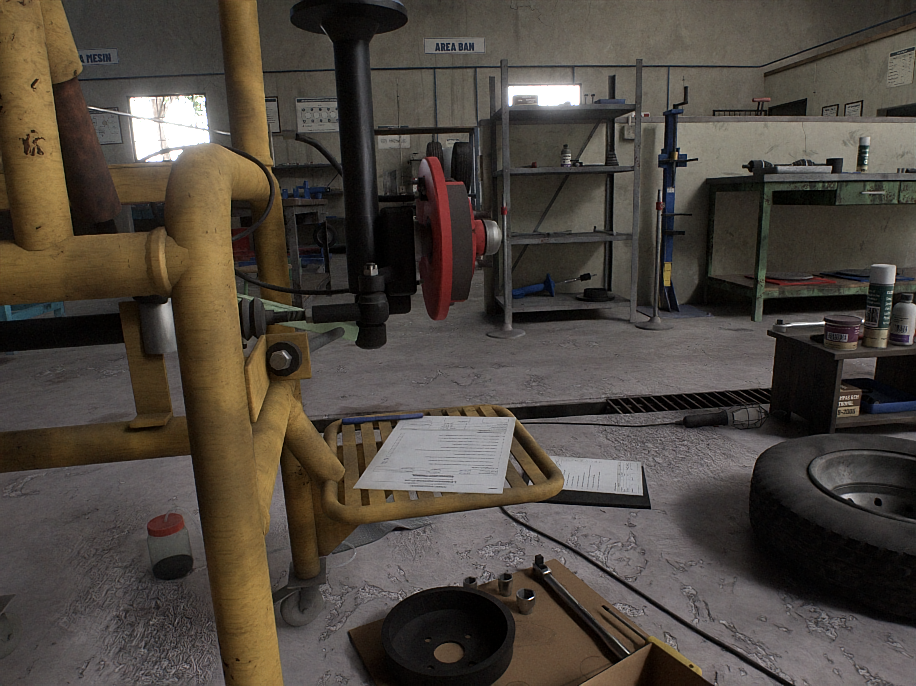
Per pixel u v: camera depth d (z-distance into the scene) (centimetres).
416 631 108.1
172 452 70.7
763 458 140.1
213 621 113.7
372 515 79.4
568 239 356.3
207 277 44.3
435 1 904.4
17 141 40.2
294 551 107.7
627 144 394.3
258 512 49.3
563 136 389.4
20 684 97.9
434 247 83.6
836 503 116.3
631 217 406.0
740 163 404.2
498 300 393.2
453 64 928.2
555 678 96.8
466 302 460.3
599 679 84.9
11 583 126.1
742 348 299.5
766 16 953.3
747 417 196.0
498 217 397.8
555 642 105.0
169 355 326.2
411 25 909.3
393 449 98.4
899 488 137.9
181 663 102.9
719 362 276.4
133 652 105.6
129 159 915.7
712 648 102.4
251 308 72.4
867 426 195.5
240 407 47.1
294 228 355.5
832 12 960.8
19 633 106.4
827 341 177.4
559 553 132.8
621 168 349.4
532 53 935.0
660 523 143.2
